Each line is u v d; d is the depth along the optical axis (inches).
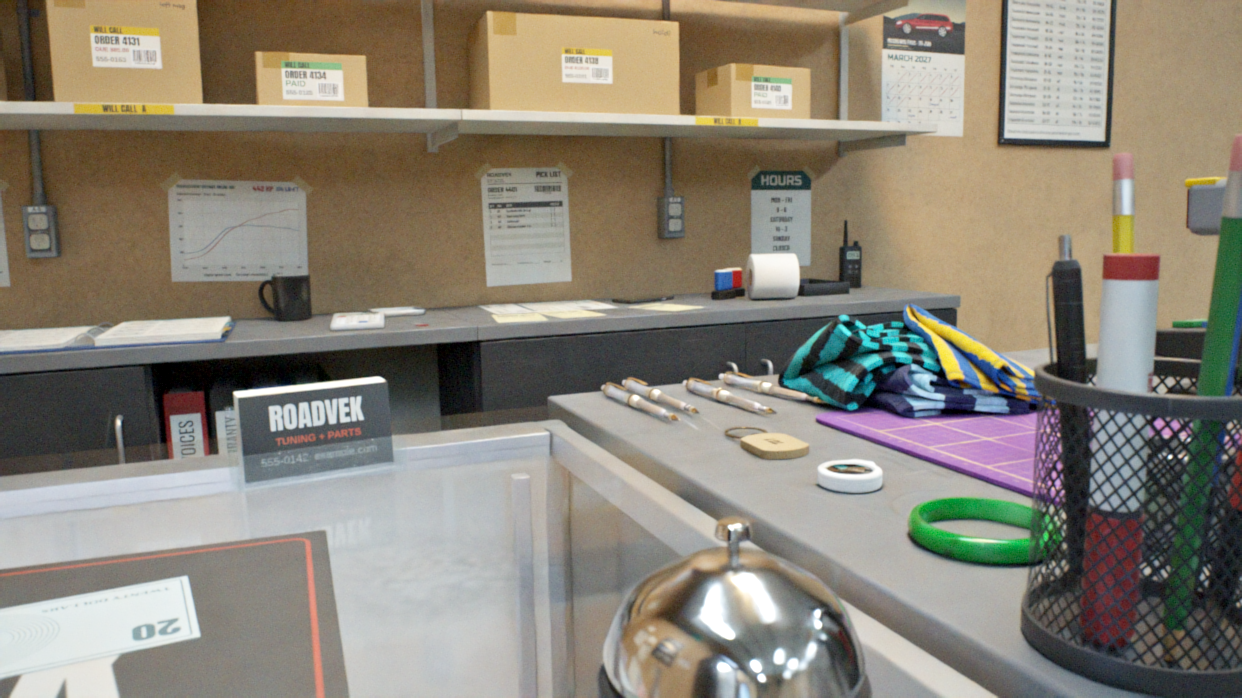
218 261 76.13
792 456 22.45
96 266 72.68
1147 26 114.00
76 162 71.20
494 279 85.45
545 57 73.05
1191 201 27.90
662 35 76.08
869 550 16.27
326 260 79.53
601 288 89.80
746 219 95.06
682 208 89.98
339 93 67.21
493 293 85.67
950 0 101.59
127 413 60.36
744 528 10.61
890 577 15.03
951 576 15.01
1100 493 11.92
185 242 74.97
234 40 74.49
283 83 65.64
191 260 75.30
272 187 77.04
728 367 77.72
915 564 15.56
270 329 68.77
